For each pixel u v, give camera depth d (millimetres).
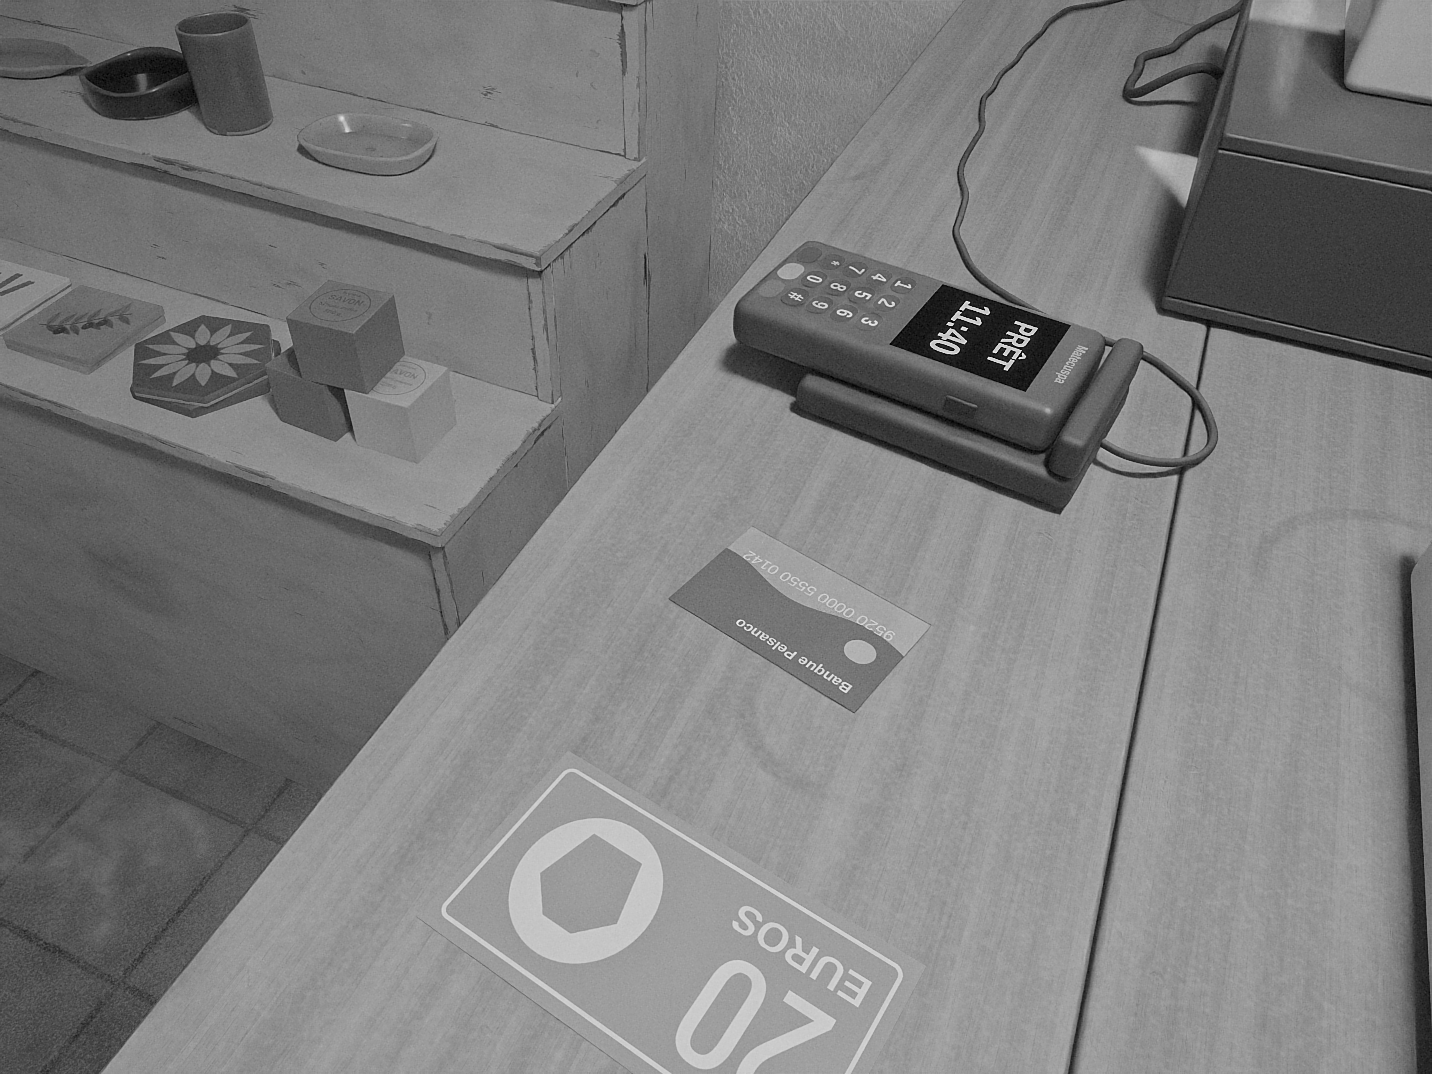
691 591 431
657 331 1308
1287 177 521
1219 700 401
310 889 337
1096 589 440
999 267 620
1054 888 345
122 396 1095
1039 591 438
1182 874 350
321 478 1015
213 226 1147
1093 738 387
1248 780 376
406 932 328
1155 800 369
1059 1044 310
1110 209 675
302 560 1103
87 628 1421
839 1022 312
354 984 316
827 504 472
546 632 415
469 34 1115
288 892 336
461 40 1123
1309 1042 313
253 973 318
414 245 1051
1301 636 425
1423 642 403
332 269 1116
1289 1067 308
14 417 1155
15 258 1276
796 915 335
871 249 631
